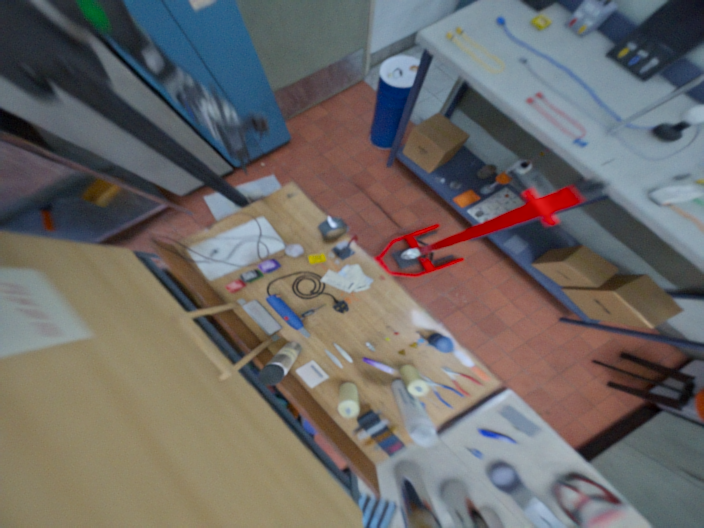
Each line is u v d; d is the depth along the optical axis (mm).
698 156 608
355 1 1084
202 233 582
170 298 471
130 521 201
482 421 516
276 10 951
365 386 528
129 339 332
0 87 622
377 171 1462
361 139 1495
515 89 640
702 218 583
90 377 260
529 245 1224
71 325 287
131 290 407
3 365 215
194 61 796
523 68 649
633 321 971
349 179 1454
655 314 936
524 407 520
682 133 584
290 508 320
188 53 767
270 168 1468
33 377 225
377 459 505
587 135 618
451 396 524
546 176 1115
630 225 1001
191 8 675
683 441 1019
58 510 178
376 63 1564
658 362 1287
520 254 1217
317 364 535
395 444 475
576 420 1244
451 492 522
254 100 1048
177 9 662
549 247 1222
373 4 1167
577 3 655
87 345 284
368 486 436
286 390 464
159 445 260
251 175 1461
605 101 633
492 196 1265
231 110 387
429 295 1346
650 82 641
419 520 429
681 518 840
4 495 165
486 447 508
